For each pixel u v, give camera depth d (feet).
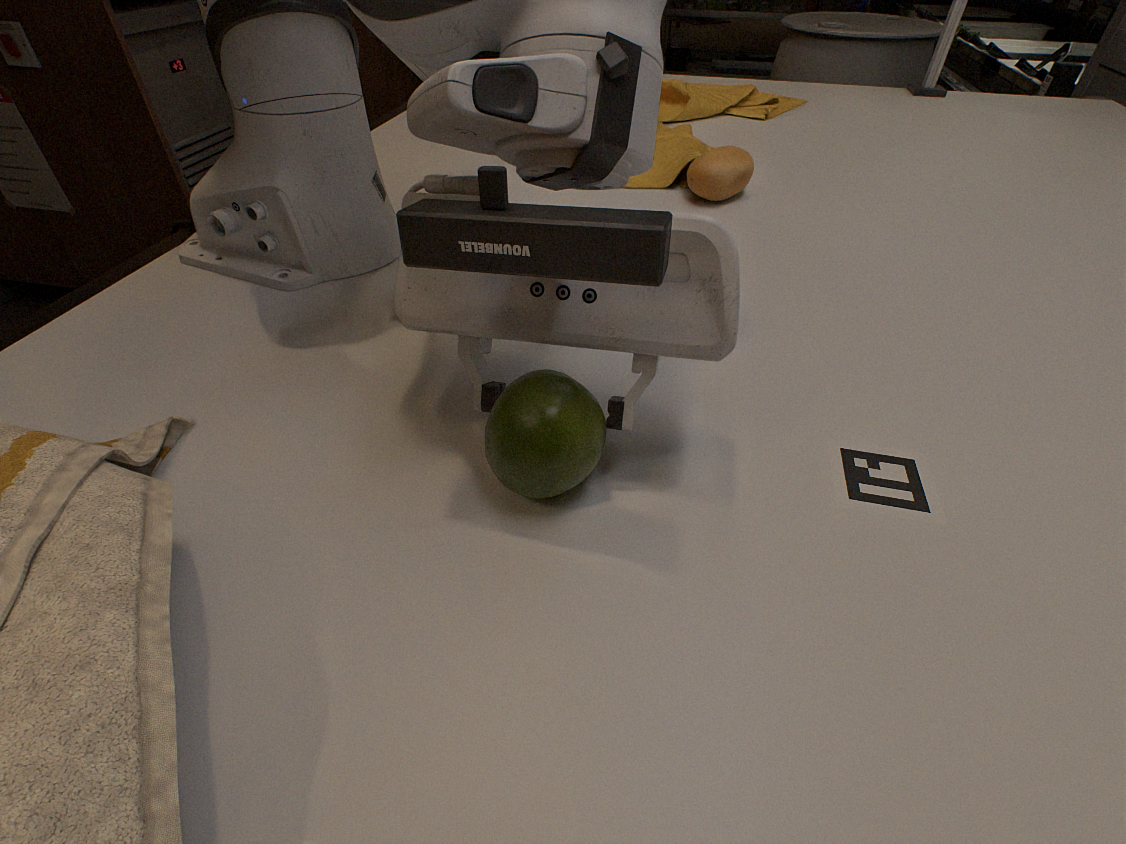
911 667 0.909
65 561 0.739
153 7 4.380
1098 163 2.786
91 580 0.723
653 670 0.901
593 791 0.776
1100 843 0.739
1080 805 0.770
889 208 2.329
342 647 0.923
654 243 0.801
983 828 0.750
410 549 1.065
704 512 1.139
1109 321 1.696
